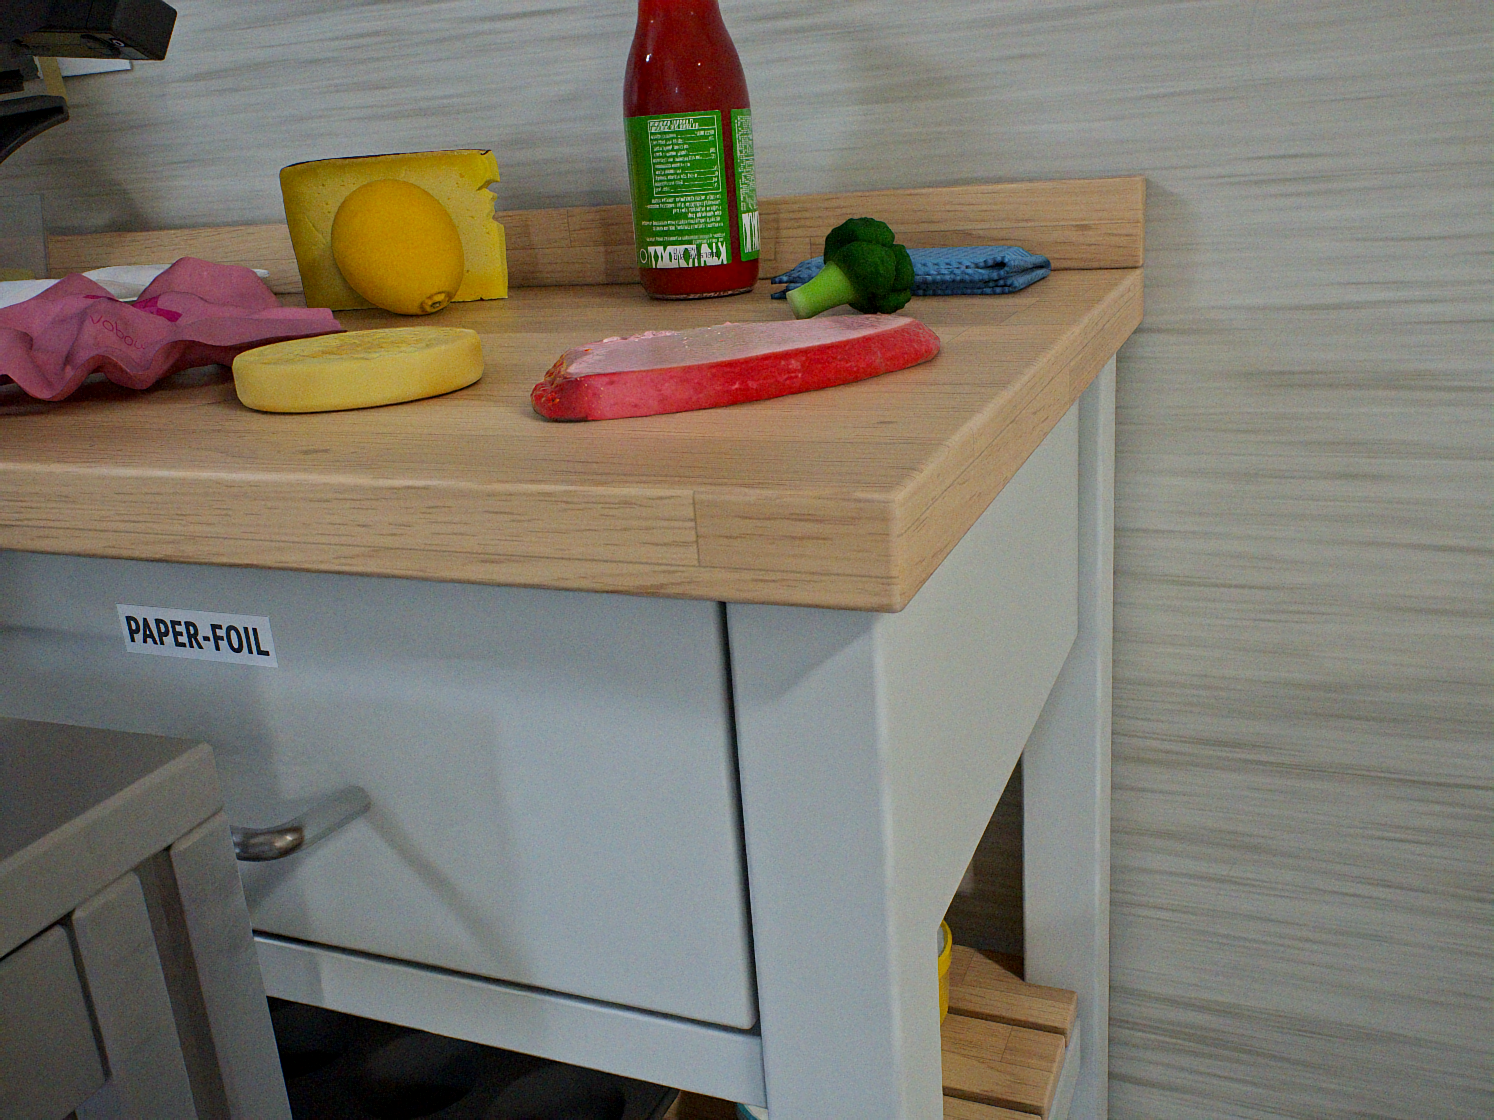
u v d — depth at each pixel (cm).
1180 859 79.3
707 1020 40.7
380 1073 73.1
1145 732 77.7
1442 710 70.9
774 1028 39.5
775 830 37.2
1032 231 69.4
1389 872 74.8
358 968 46.3
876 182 73.6
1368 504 69.1
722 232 67.8
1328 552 70.6
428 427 42.2
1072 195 68.1
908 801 37.3
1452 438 66.6
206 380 55.1
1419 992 76.3
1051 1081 71.4
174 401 50.6
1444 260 64.4
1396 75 62.7
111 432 45.4
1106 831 77.1
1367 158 64.2
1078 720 72.9
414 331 51.0
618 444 37.8
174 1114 26.9
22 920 23.4
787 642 35.2
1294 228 66.4
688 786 38.2
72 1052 24.8
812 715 35.6
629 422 40.6
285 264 88.5
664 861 39.4
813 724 35.7
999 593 52.5
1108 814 77.6
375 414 45.0
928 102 71.2
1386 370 66.8
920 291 64.0
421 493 35.8
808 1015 38.8
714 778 37.7
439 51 81.4
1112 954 83.1
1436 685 70.6
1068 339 50.1
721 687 36.8
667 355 43.3
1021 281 62.8
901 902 37.2
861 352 44.2
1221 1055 82.4
